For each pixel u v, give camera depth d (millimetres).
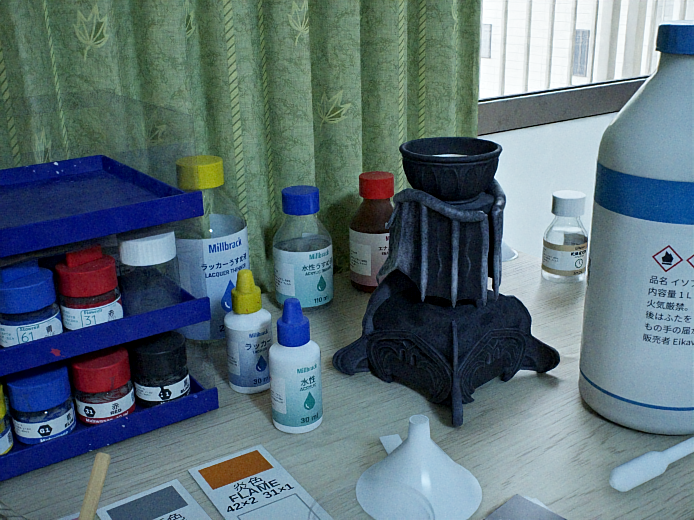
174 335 510
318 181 767
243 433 489
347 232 763
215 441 481
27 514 420
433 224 491
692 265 433
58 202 499
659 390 461
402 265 515
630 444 468
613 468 446
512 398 521
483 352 513
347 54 705
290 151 707
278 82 690
